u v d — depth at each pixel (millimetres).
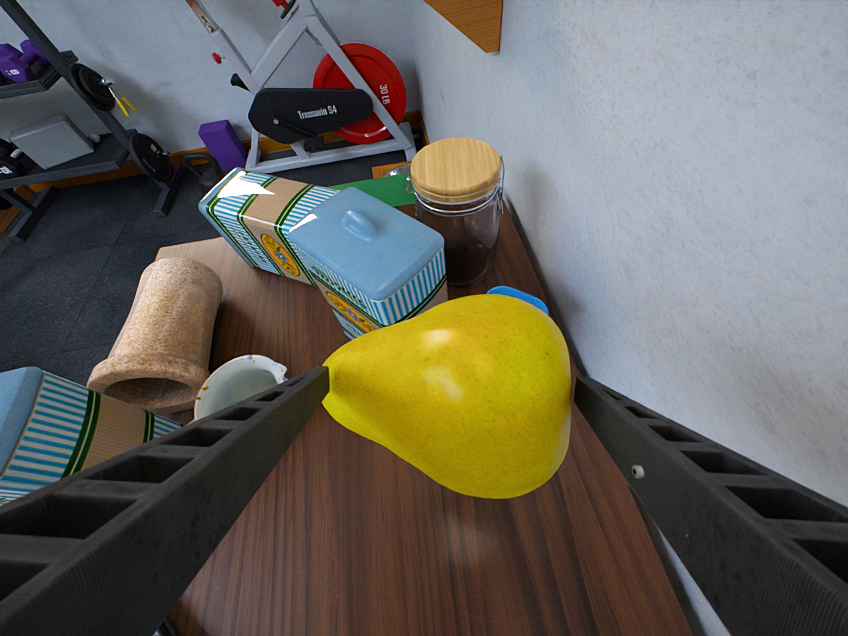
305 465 361
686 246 225
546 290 494
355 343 124
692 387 243
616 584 287
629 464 77
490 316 96
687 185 216
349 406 114
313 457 365
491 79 569
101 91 1435
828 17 135
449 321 98
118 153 1615
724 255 199
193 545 55
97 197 1910
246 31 1569
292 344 445
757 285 183
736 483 55
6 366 1326
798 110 150
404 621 286
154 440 64
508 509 323
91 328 1393
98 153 1632
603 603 281
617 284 313
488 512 324
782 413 182
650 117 236
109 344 1341
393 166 1489
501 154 589
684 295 235
